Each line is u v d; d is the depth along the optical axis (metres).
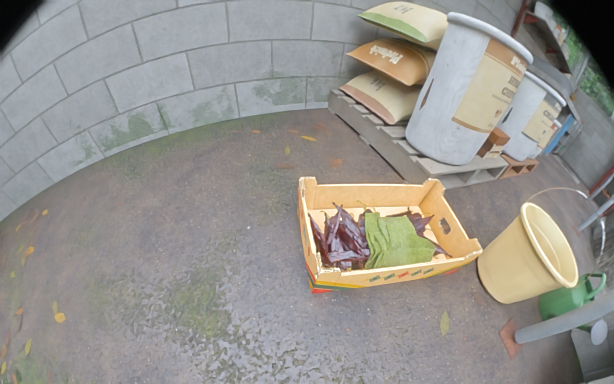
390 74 0.657
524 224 0.369
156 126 0.848
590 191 1.582
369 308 0.509
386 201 0.671
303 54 0.802
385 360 0.444
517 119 0.675
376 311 0.506
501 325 0.484
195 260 0.555
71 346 0.388
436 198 0.612
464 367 0.427
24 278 0.460
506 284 0.452
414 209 0.701
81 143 0.693
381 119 0.823
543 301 0.499
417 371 0.428
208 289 0.514
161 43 0.538
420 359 0.443
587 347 0.341
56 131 0.560
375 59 0.700
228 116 0.972
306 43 0.754
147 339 0.435
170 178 0.732
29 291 0.440
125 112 0.710
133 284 0.504
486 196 0.806
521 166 0.939
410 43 0.615
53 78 0.370
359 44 0.804
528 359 0.418
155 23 0.452
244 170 0.762
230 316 0.483
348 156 0.845
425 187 0.622
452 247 0.566
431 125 0.577
